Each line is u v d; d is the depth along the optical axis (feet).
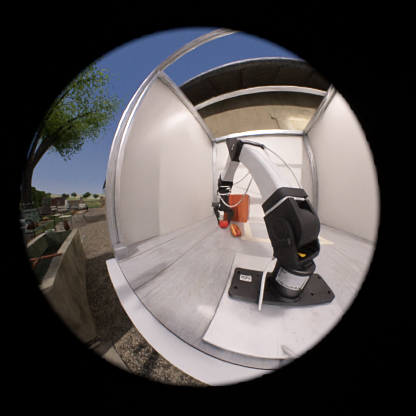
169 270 0.535
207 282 0.442
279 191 0.309
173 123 1.214
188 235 1.260
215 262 0.651
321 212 1.175
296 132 1.374
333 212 0.746
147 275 0.445
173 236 1.195
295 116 1.349
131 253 0.651
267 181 0.419
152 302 0.263
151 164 1.019
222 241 1.056
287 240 0.224
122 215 0.744
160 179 1.186
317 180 1.282
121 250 0.536
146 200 1.014
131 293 0.279
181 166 1.573
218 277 0.482
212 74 1.385
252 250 0.778
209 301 0.305
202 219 2.419
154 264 0.575
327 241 0.449
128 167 0.754
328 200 0.916
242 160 0.681
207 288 0.394
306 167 1.515
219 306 0.255
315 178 1.331
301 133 1.278
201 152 2.249
